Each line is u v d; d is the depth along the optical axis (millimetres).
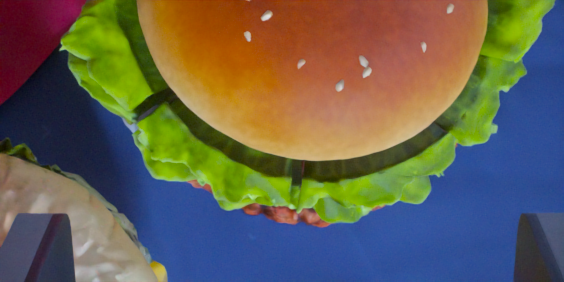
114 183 328
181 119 278
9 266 150
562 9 352
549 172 341
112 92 277
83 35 278
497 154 341
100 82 277
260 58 261
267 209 313
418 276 331
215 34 262
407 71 267
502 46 293
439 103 274
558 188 341
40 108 330
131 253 256
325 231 331
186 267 325
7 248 155
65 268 165
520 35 295
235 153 278
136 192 328
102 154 329
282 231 330
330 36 262
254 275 327
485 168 340
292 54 261
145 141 280
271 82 261
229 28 261
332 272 329
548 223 161
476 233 336
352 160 282
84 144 329
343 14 263
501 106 344
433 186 337
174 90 270
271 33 261
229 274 326
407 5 267
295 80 261
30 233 159
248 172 274
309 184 276
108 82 276
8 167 254
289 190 277
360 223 333
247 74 261
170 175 288
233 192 277
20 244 156
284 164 279
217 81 263
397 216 334
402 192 290
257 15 261
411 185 291
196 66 264
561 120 345
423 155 283
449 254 334
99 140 330
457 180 338
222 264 327
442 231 335
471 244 335
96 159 329
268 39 261
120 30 277
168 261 325
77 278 243
